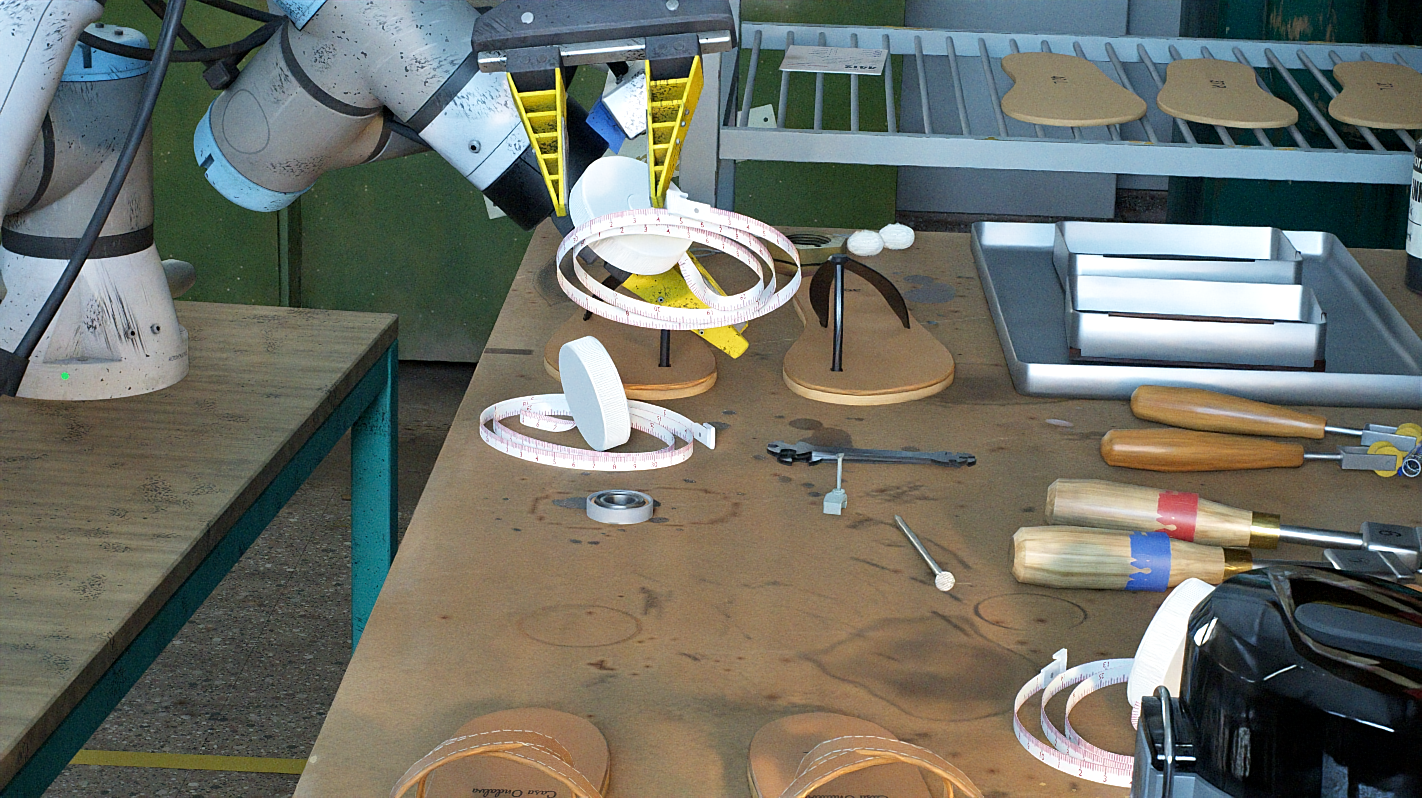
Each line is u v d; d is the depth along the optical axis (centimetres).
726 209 249.7
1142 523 141.9
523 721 118.3
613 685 124.4
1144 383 165.7
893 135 204.7
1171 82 226.5
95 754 345.7
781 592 135.6
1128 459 153.0
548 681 124.6
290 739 351.7
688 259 136.1
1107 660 126.7
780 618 132.4
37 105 128.8
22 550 157.1
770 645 129.2
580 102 471.9
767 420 160.9
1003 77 571.8
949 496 149.4
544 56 137.9
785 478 151.1
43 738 137.0
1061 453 156.8
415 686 123.6
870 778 114.0
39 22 127.6
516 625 130.6
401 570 136.9
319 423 184.4
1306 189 475.7
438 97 147.2
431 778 113.1
